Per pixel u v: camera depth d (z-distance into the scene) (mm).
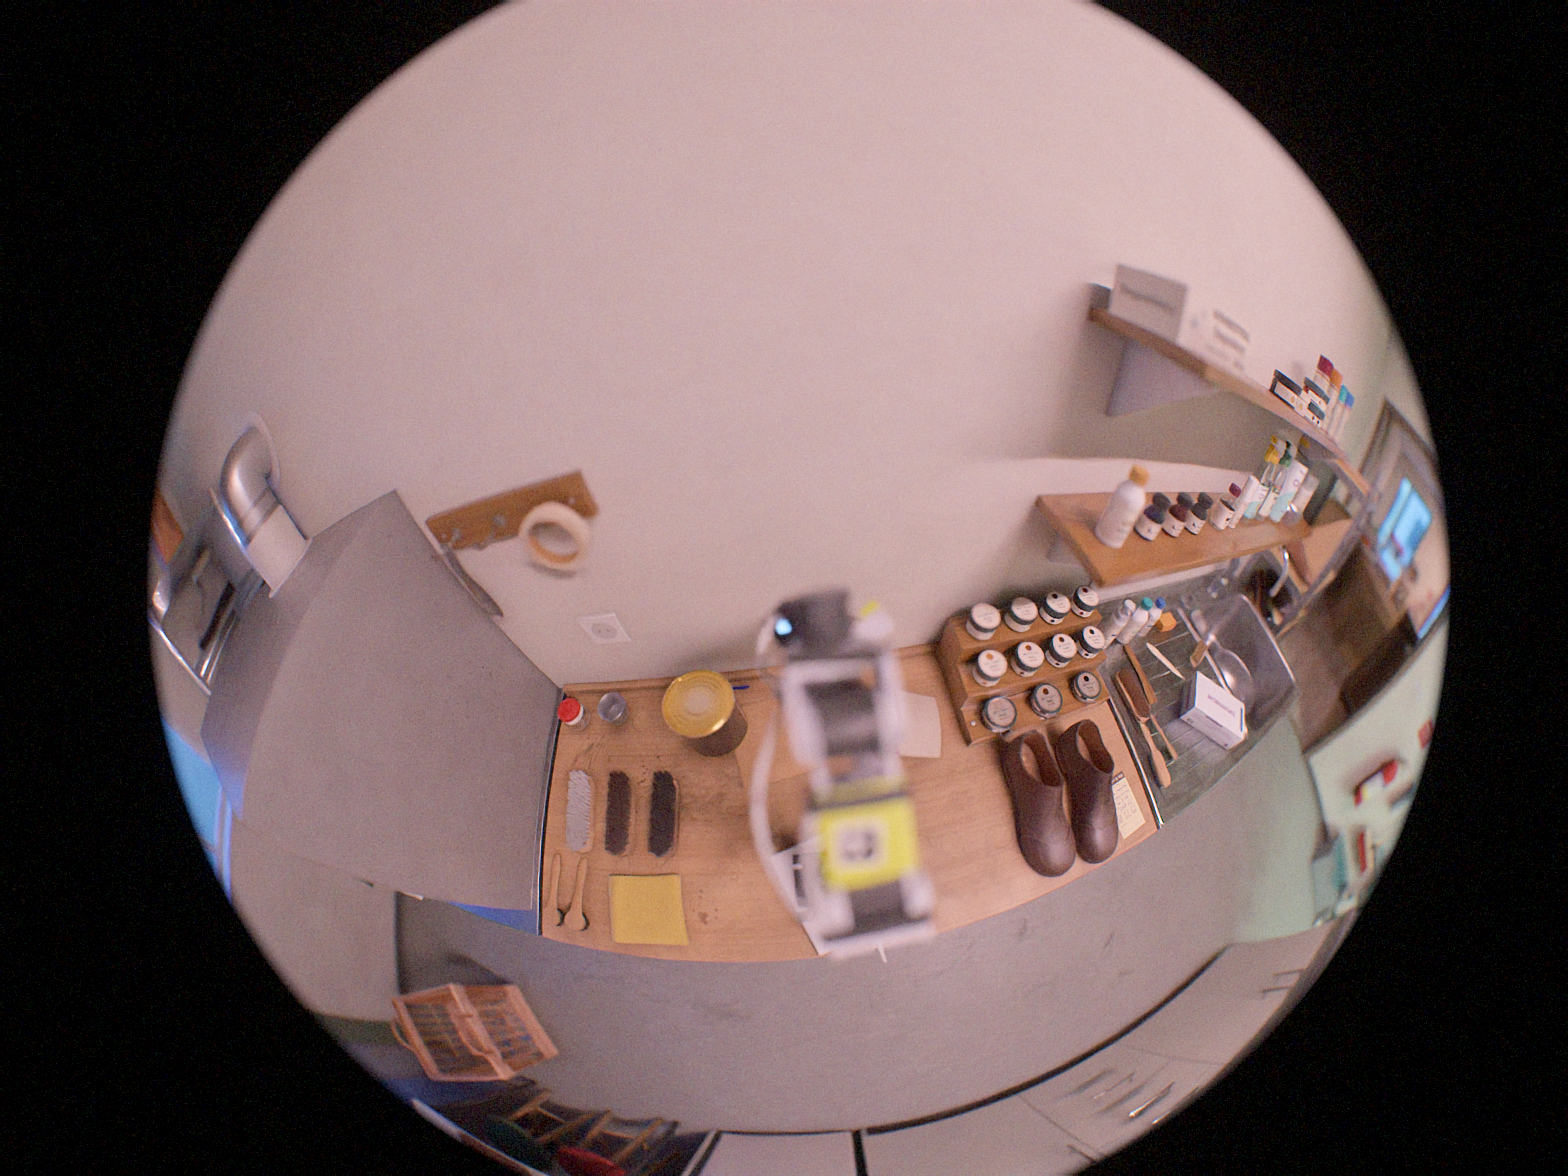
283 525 262
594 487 466
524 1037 527
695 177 220
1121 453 501
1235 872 669
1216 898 639
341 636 262
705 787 677
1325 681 1021
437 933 773
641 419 410
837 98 162
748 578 631
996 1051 558
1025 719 682
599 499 481
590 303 297
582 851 562
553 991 760
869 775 254
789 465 486
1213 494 570
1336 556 393
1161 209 181
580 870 536
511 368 324
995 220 260
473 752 490
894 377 408
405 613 395
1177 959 531
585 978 841
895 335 369
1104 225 233
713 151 201
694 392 397
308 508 322
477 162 126
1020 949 868
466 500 433
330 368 201
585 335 322
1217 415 424
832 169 227
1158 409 431
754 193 242
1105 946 752
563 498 449
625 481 468
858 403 430
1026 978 771
